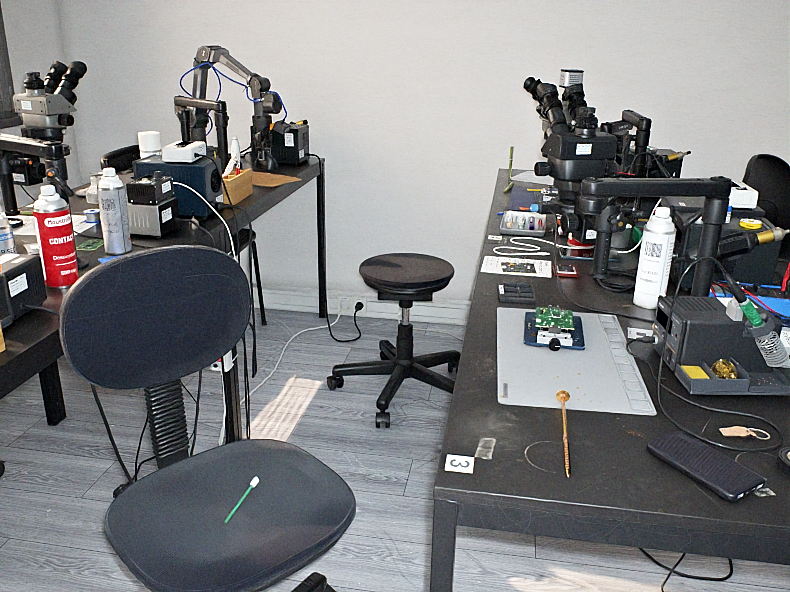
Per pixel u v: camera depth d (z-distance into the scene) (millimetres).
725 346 1171
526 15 2802
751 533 842
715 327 1158
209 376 2733
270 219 3280
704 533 856
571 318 1349
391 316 3300
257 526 1221
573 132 1581
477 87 2928
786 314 1437
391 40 2918
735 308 1153
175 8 3016
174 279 1311
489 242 1914
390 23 2896
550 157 1595
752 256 1533
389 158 3090
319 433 2371
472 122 2980
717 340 1167
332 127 3084
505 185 2611
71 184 3295
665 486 904
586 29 2784
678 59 2767
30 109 1907
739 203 1643
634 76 2814
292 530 1215
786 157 2825
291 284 3377
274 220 3278
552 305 1402
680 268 1569
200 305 1358
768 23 2672
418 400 2596
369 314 3315
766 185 2490
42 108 1891
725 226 1544
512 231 1982
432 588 951
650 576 1778
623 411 1074
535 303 1497
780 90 2744
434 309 3253
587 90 2862
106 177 1684
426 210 3144
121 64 3140
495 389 1138
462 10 2834
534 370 1197
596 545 1883
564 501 871
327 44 2966
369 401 2581
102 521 1927
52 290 1505
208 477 1349
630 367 1216
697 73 2773
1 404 2496
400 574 1768
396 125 3036
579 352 1268
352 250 3267
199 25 3024
